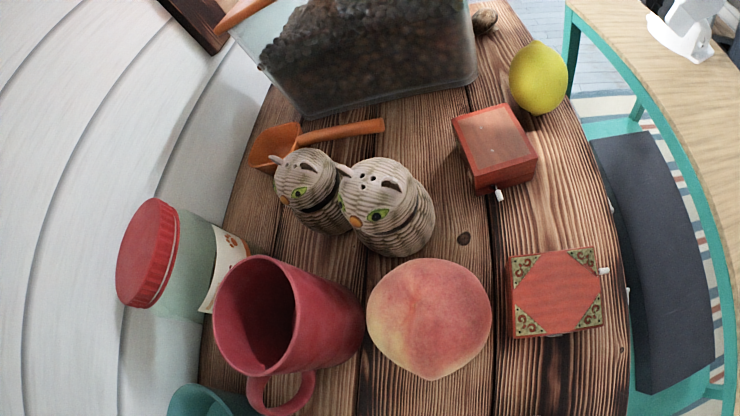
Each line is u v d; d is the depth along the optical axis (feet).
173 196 0.937
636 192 1.889
